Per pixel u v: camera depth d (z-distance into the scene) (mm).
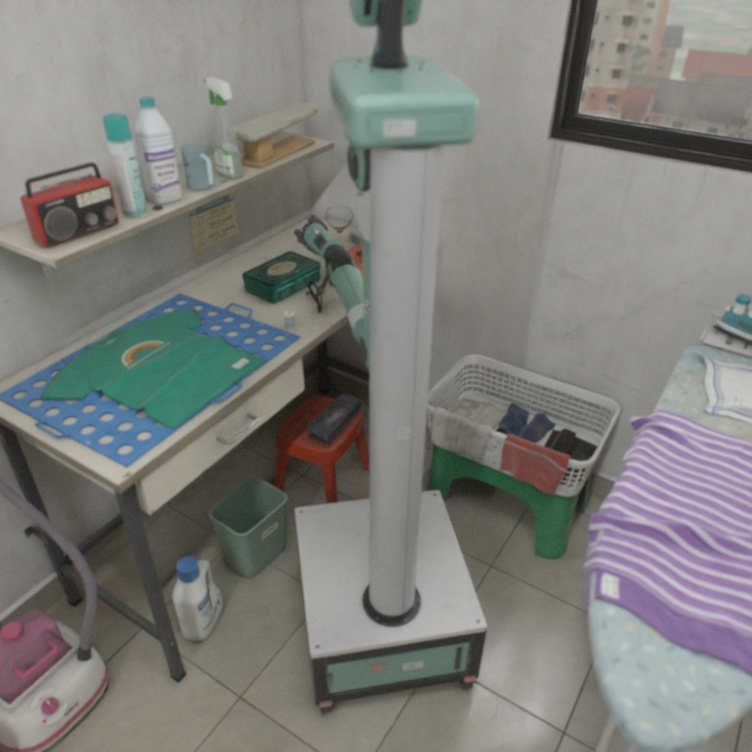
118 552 2294
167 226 2034
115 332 1887
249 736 1797
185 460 1592
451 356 2603
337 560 1902
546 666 1968
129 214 1646
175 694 1890
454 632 1721
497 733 1810
